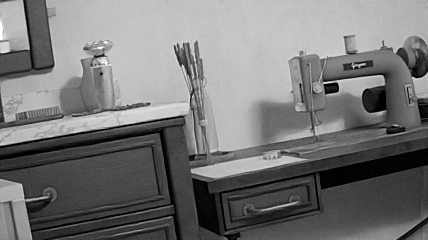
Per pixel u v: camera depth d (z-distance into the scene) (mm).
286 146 1728
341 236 1983
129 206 1269
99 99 1510
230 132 1870
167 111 1267
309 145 1674
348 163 1453
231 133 1871
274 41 1904
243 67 1878
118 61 1771
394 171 1624
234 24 1867
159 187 1282
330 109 1962
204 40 1842
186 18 1825
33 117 1415
